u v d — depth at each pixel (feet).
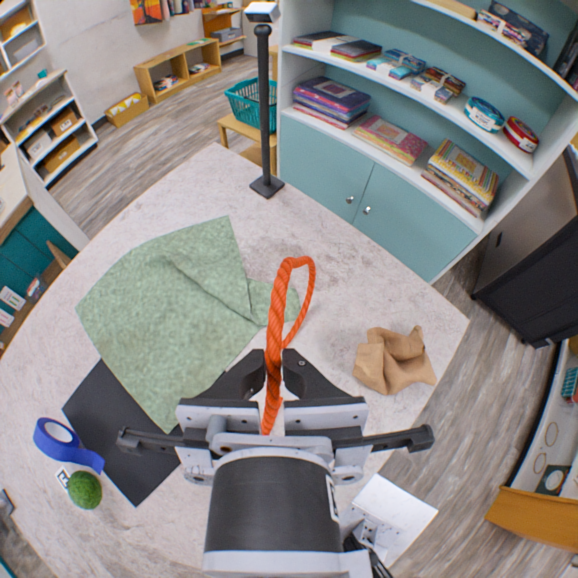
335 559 0.202
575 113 0.978
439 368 1.503
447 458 3.500
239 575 0.189
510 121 1.809
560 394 3.445
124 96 6.346
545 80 1.298
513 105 1.889
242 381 0.532
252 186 1.906
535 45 0.973
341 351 1.527
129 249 1.716
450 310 1.652
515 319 3.968
